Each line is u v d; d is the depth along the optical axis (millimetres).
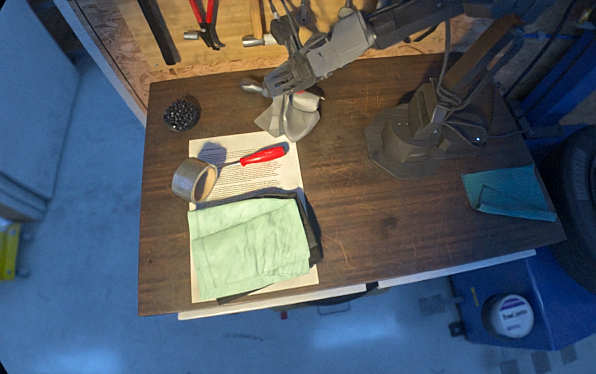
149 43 697
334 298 1017
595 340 1365
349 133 776
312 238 632
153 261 634
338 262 646
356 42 471
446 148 737
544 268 928
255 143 756
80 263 1460
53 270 1437
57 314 1353
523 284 953
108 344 1317
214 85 825
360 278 634
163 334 1351
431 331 1394
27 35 1399
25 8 1349
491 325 931
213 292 605
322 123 786
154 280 618
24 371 1220
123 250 1498
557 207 806
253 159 713
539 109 1063
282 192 706
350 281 631
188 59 766
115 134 1768
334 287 627
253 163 733
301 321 1399
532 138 1110
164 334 1351
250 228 637
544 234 683
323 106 807
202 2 630
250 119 784
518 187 729
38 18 1599
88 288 1414
